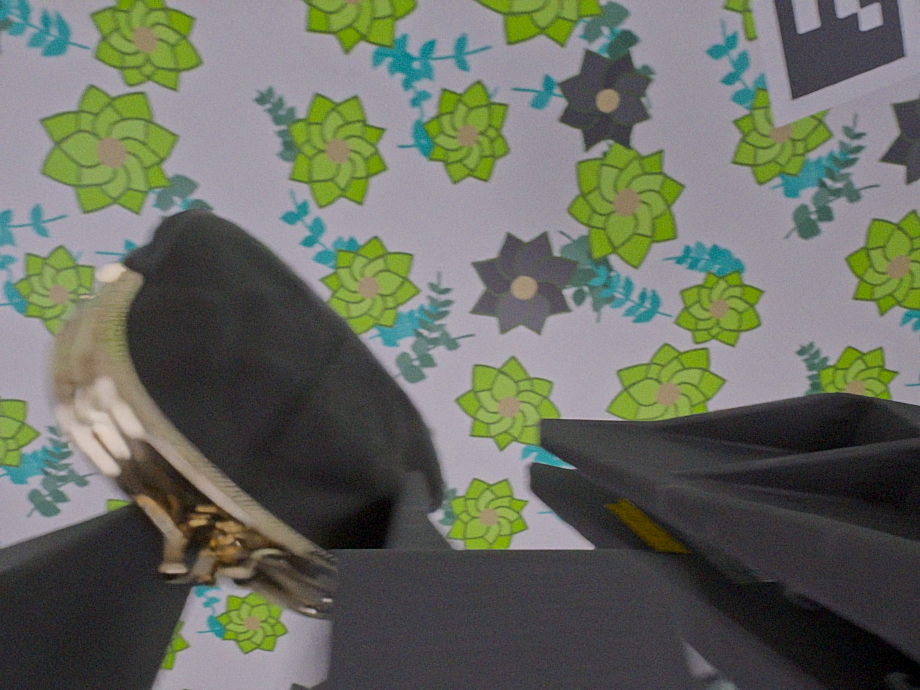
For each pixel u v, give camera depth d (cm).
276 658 37.5
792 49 28.7
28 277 30.1
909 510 12.0
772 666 10.5
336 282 30.9
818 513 11.7
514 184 29.9
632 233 30.9
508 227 30.5
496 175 29.7
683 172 30.1
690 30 28.3
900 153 30.3
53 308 30.6
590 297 31.8
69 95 27.8
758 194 30.6
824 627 11.5
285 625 36.8
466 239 30.6
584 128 29.3
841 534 9.5
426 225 30.3
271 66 27.9
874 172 30.6
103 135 28.4
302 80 28.1
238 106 28.3
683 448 14.0
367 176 29.5
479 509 35.1
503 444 34.0
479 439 33.8
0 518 33.9
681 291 31.9
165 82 27.9
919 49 29.0
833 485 12.2
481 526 35.5
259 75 28.0
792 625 11.3
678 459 13.4
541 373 32.9
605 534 12.9
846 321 32.8
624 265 31.3
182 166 29.0
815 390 33.9
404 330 31.8
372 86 28.3
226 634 36.8
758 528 10.5
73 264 30.0
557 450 13.7
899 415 12.8
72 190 29.0
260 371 12.9
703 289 31.9
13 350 31.2
